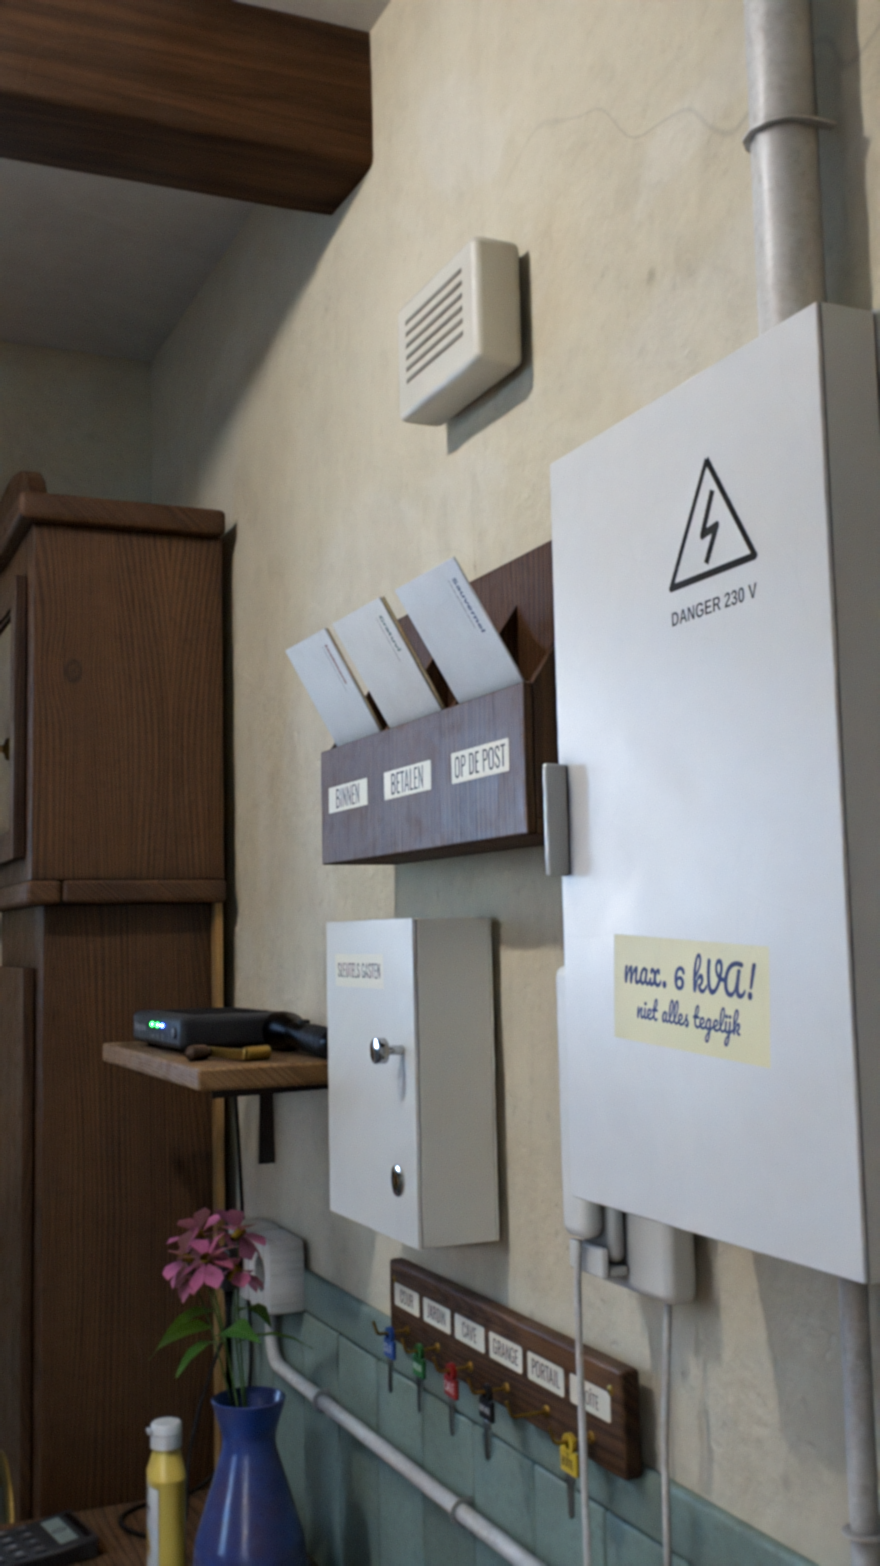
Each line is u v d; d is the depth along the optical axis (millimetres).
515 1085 1273
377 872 1566
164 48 1544
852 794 711
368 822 1354
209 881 1983
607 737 904
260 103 1580
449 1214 1256
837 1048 705
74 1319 1899
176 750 1997
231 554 2084
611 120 1162
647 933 858
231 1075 1448
